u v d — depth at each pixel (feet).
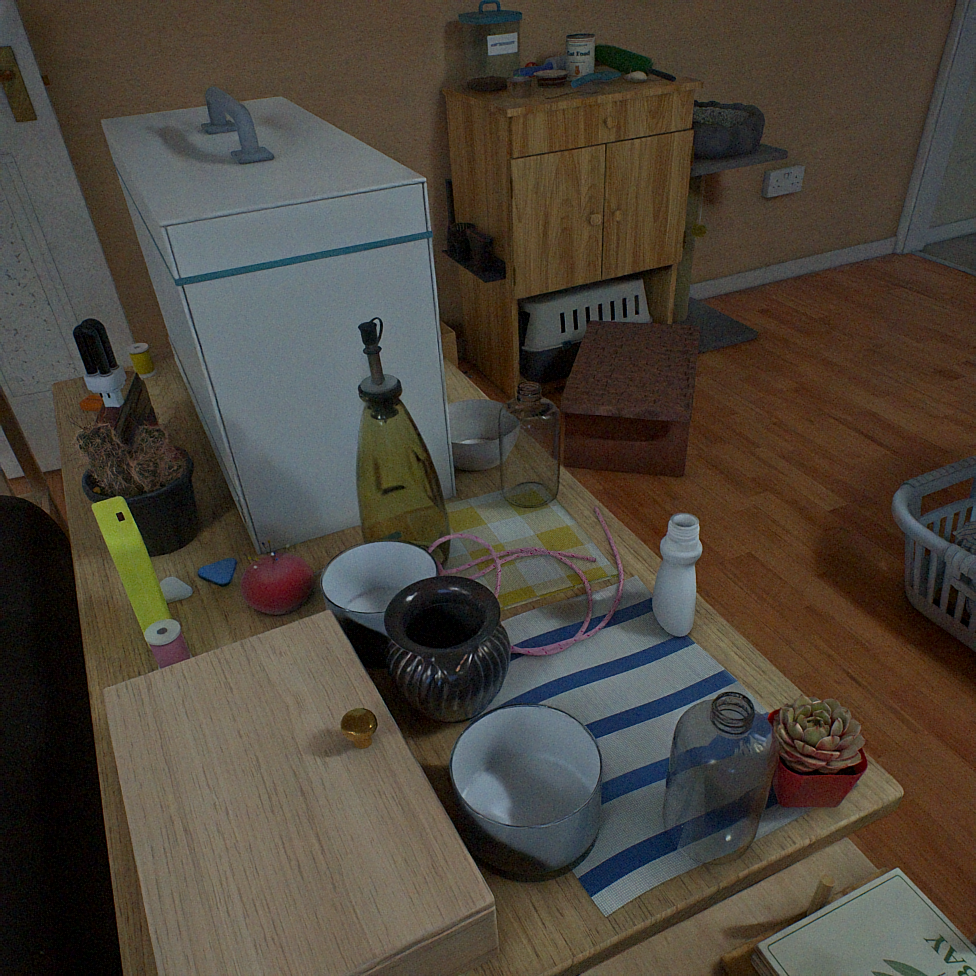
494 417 3.144
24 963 1.708
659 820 1.840
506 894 1.722
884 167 10.137
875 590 5.765
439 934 1.468
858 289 10.045
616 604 2.391
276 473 2.536
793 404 7.892
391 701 2.159
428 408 2.638
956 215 11.141
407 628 2.150
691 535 2.121
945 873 4.102
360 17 6.850
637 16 7.816
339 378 2.446
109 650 2.363
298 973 1.395
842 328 9.187
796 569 5.983
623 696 2.131
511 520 2.757
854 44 8.984
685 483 6.924
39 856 1.926
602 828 1.831
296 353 2.345
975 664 5.180
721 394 8.118
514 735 1.916
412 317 2.435
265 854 1.576
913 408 7.722
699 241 9.586
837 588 5.801
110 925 1.997
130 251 7.108
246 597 2.395
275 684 1.924
